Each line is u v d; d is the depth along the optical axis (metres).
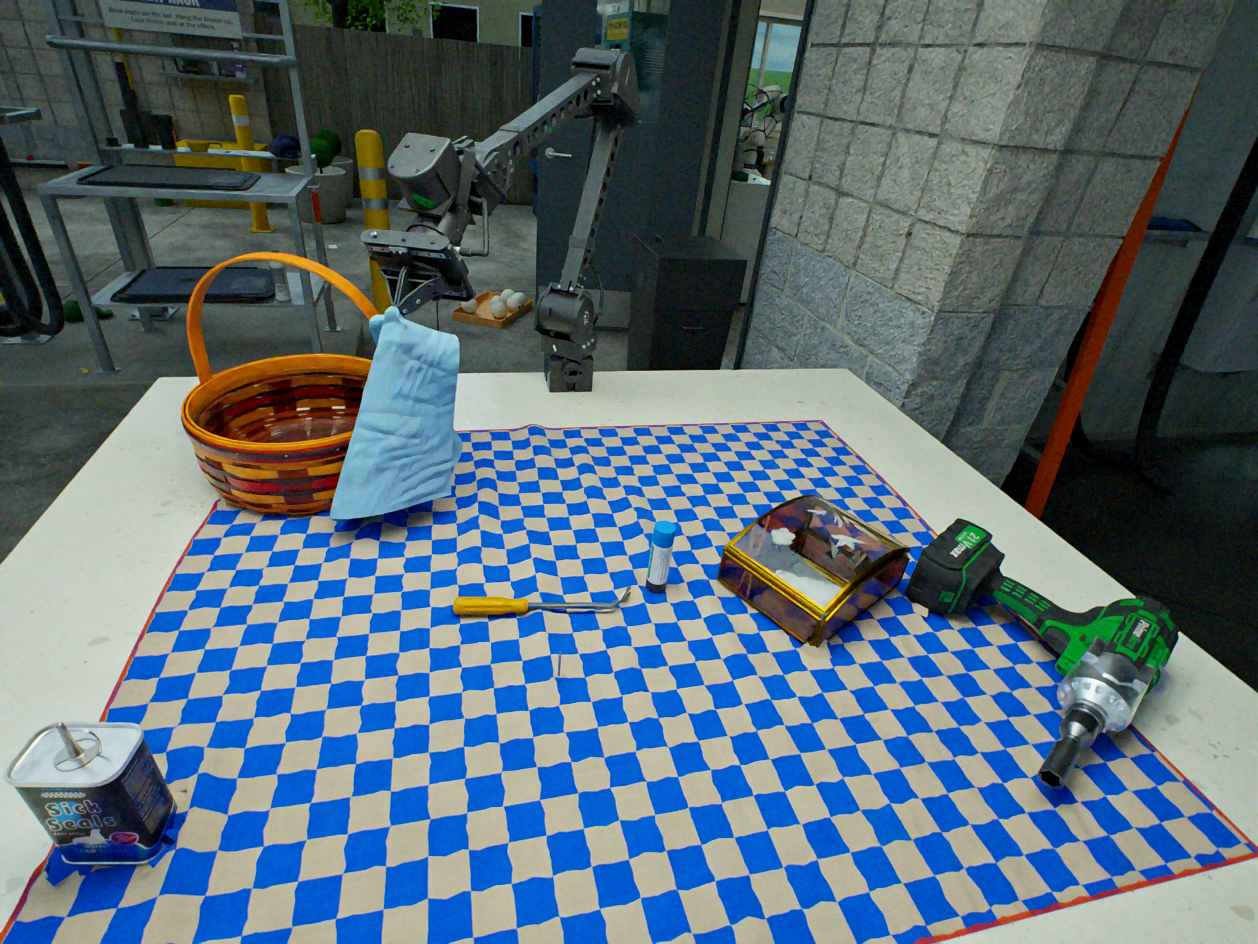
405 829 0.525
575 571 0.809
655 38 3.591
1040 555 0.923
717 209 3.820
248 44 5.843
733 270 2.617
